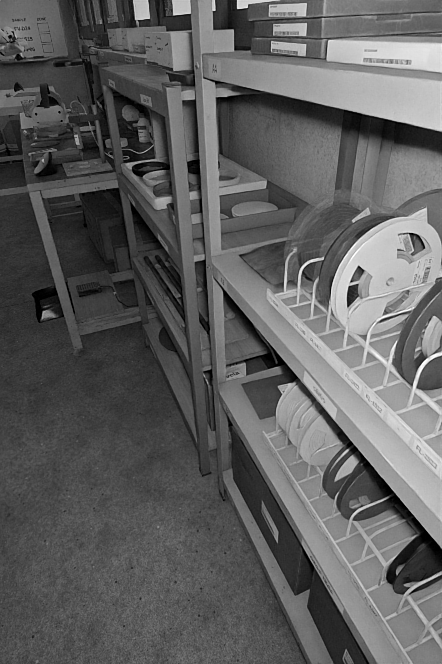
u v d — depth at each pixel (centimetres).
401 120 34.4
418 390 54.3
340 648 86.9
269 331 69.8
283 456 92.9
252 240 104.6
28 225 337.6
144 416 167.1
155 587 115.9
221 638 105.7
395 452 48.6
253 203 119.4
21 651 105.0
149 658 102.9
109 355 199.2
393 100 34.7
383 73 35.5
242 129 157.3
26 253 294.9
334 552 75.3
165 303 144.7
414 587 62.7
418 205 68.0
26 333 216.4
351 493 72.1
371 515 79.7
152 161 156.4
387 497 74.3
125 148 194.5
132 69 126.7
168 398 174.7
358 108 38.6
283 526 98.3
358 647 78.1
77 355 199.3
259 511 114.2
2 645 106.2
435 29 53.3
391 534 77.9
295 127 125.1
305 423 87.5
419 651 63.4
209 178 82.5
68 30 481.5
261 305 74.9
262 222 110.1
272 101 133.3
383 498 74.2
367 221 59.7
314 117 115.5
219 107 159.3
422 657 62.8
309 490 85.9
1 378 188.8
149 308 205.9
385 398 55.5
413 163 88.3
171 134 83.2
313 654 93.9
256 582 116.0
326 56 50.6
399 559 62.9
